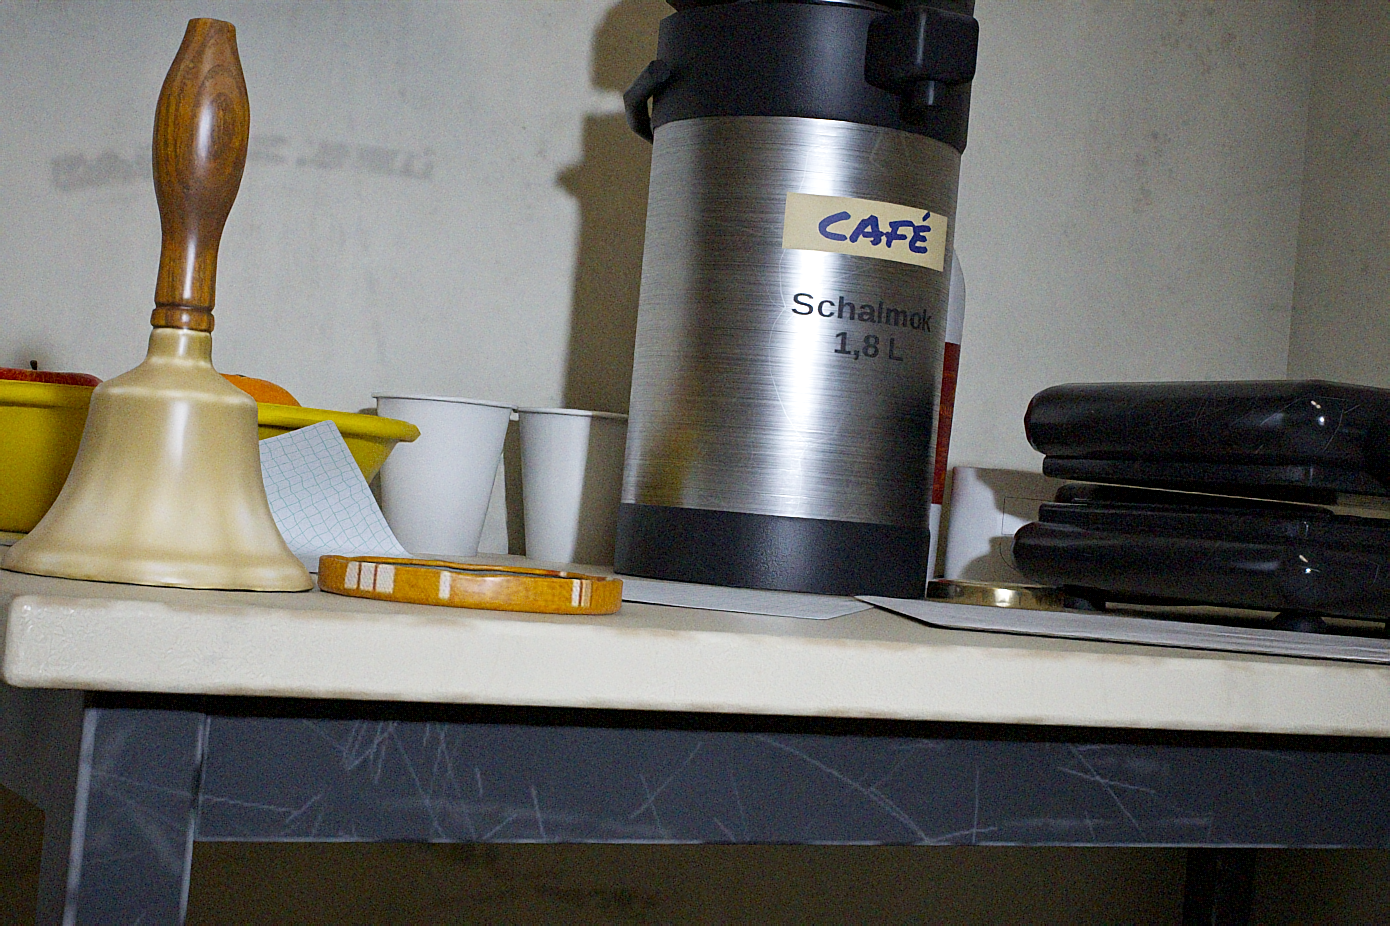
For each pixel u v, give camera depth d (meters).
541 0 1.236
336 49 1.182
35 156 1.112
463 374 1.217
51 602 0.520
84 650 0.523
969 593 1.010
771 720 0.643
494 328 1.225
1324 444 0.943
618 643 0.586
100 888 0.550
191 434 0.615
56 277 1.117
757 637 0.607
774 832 0.643
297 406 0.915
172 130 0.628
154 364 0.627
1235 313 1.465
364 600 0.613
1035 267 1.391
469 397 1.219
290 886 1.176
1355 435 0.946
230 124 0.632
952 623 0.733
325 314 1.181
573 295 1.247
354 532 0.953
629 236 1.262
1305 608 0.946
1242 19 1.465
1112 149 1.417
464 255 1.217
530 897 1.238
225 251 1.156
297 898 1.177
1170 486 1.080
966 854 1.372
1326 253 1.464
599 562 1.163
